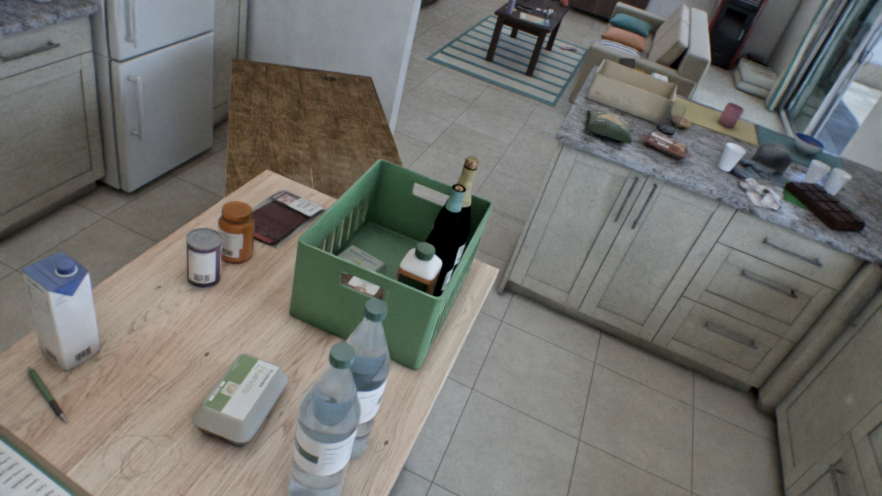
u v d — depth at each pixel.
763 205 2.215
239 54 3.307
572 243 2.586
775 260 2.299
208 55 2.882
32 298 0.935
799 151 2.772
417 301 1.088
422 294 1.075
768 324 2.442
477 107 4.618
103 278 2.364
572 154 2.376
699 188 2.226
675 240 2.412
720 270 2.408
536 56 5.334
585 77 4.741
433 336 1.201
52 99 2.283
